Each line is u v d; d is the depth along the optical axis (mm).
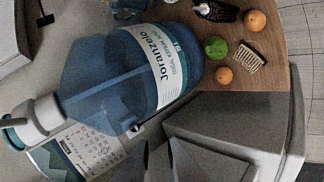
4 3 129
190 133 446
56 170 338
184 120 535
